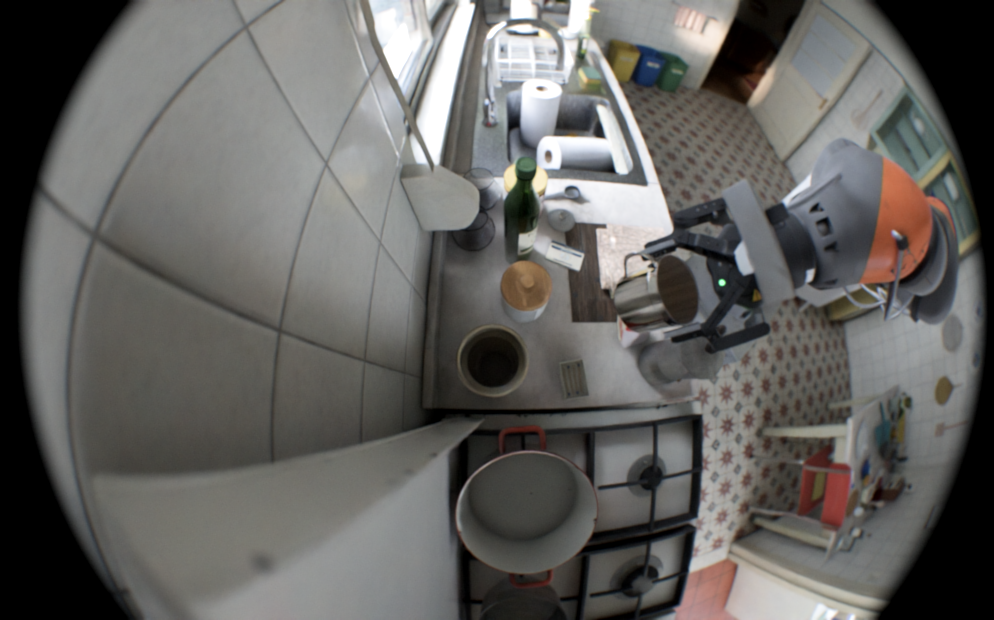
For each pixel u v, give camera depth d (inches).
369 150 11.77
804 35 35.00
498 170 29.81
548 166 33.65
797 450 50.32
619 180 29.56
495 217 28.14
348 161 10.05
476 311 25.45
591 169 34.43
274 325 6.60
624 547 18.60
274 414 6.25
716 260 9.11
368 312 12.99
